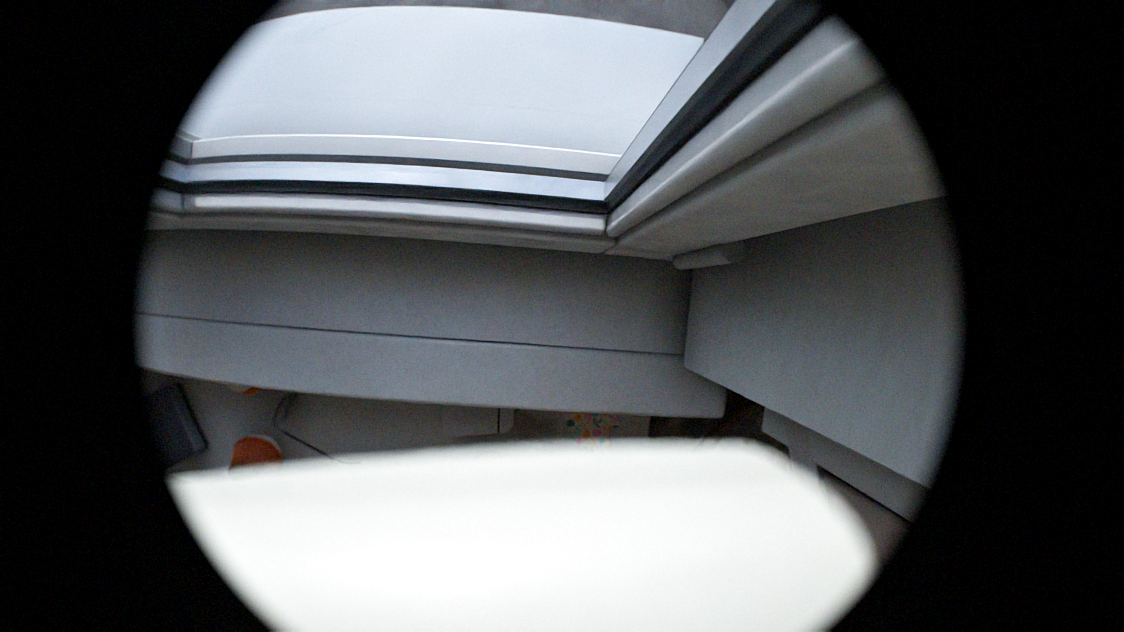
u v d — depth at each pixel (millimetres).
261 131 338
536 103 355
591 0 602
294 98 338
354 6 541
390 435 533
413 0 556
